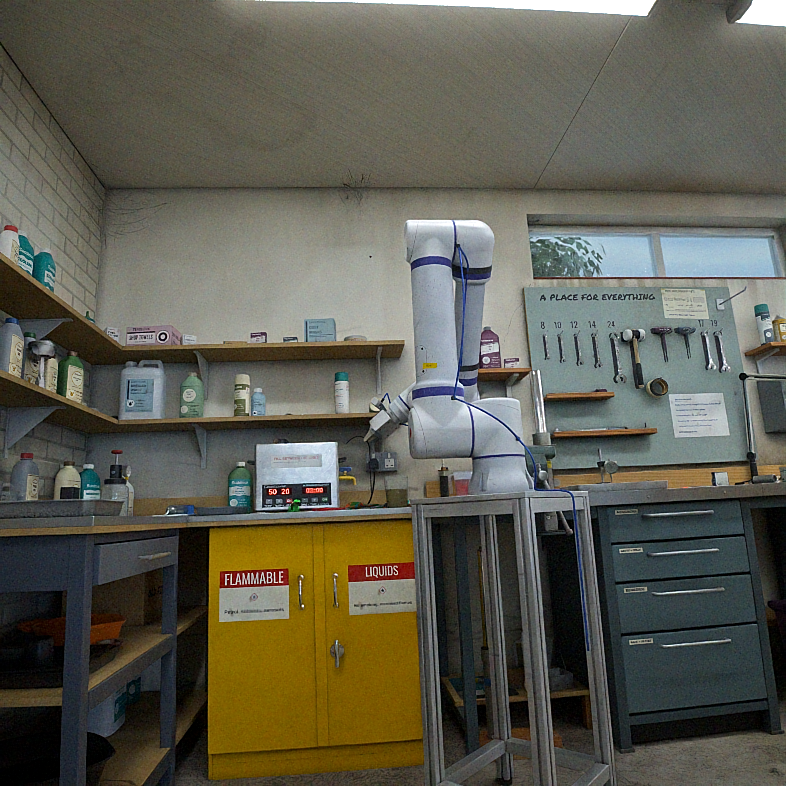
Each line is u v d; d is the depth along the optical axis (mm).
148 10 1853
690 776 1702
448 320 1712
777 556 2685
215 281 2802
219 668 1902
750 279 3046
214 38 1986
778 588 2699
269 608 1956
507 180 2968
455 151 2707
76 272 2527
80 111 2301
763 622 2039
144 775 1559
